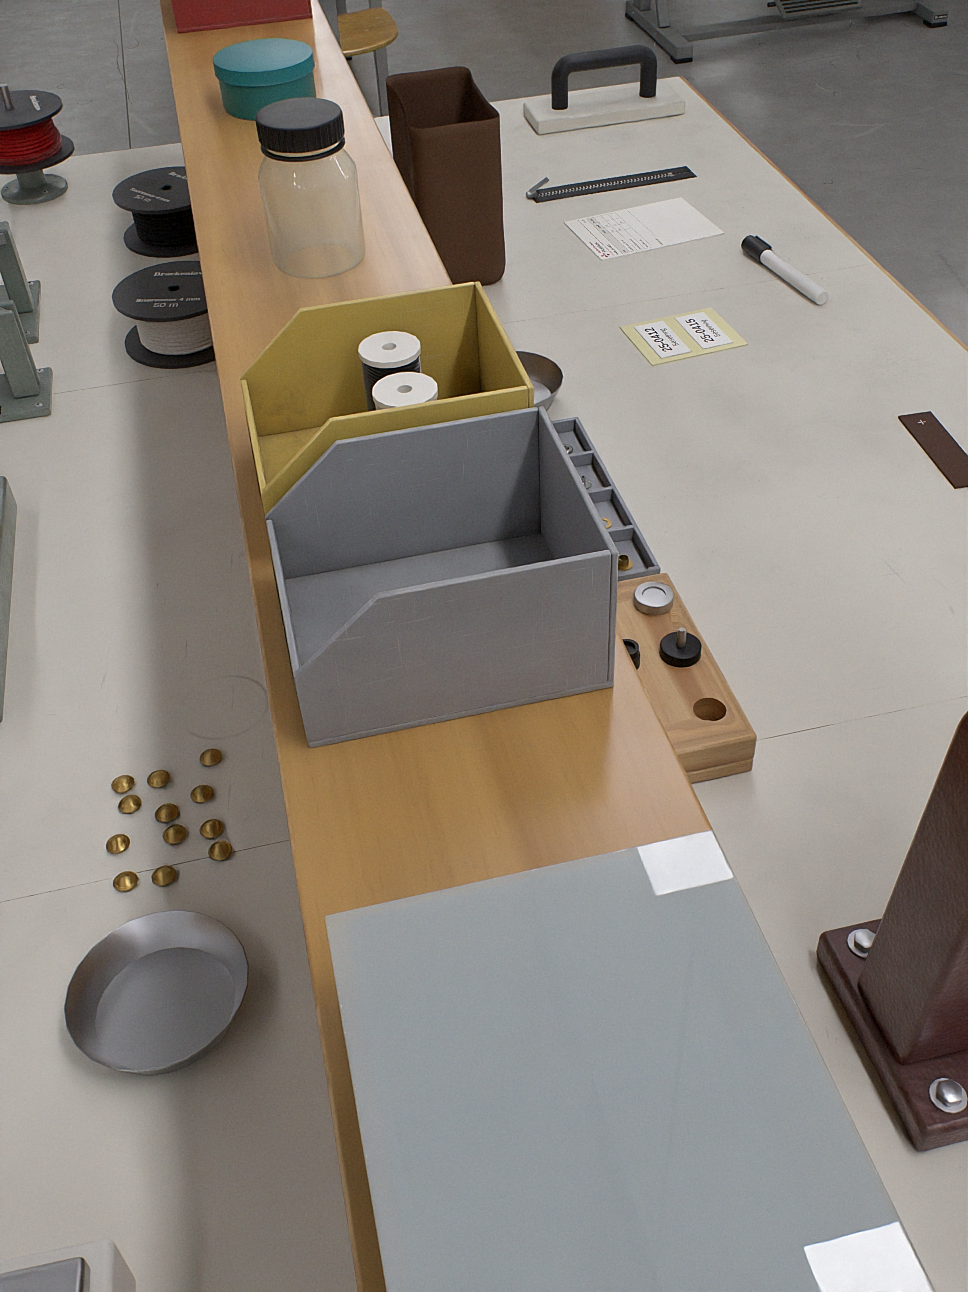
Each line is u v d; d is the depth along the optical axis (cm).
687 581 94.8
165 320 118.2
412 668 47.0
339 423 53.2
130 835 79.0
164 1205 61.8
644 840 44.6
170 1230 60.9
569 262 134.6
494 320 58.8
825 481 103.3
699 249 135.4
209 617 94.2
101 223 147.2
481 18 485.7
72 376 121.5
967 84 410.3
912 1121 61.5
